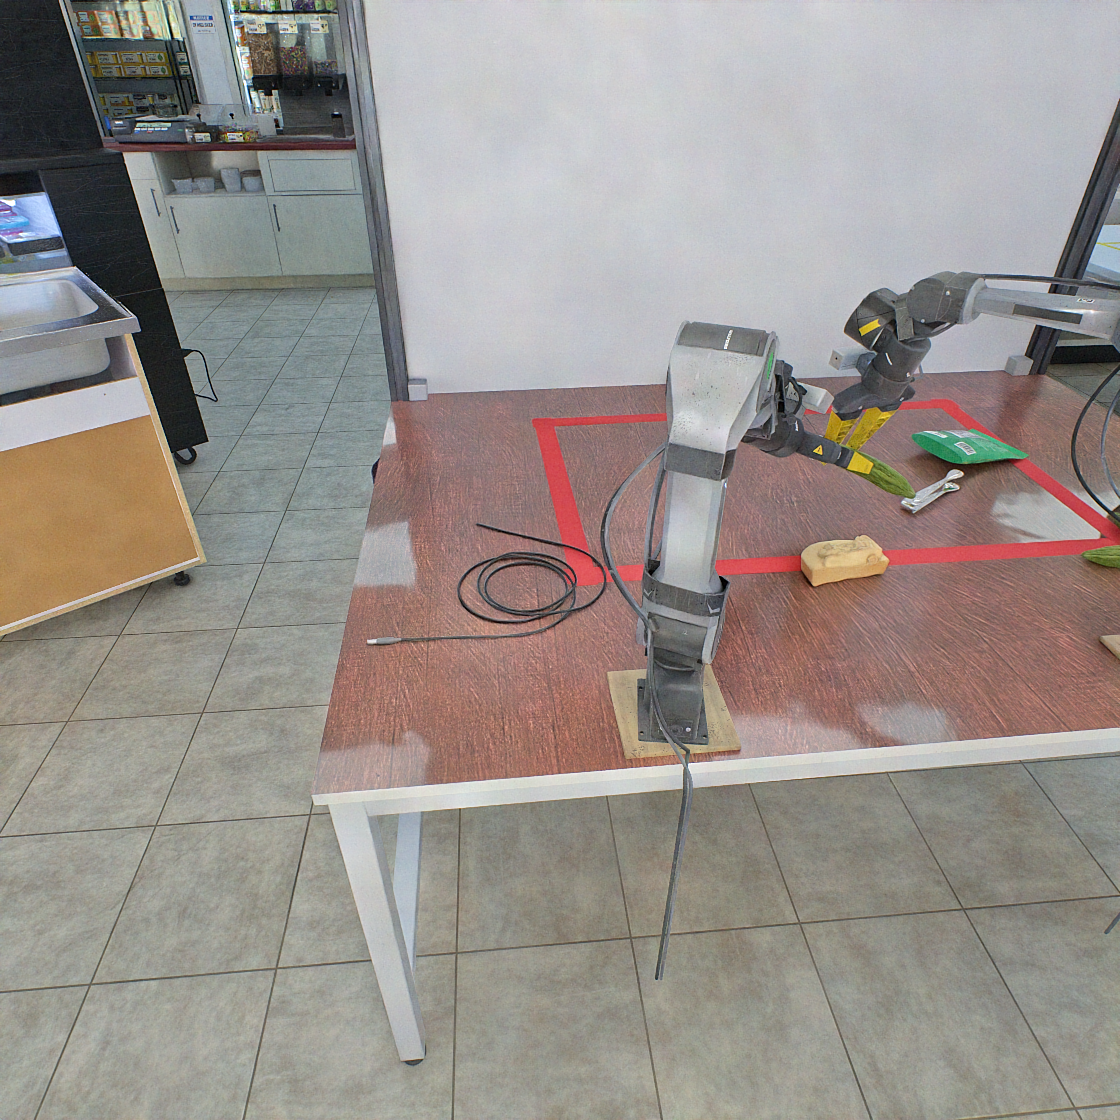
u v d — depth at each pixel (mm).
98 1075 1171
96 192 2257
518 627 992
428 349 1600
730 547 1148
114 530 1972
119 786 1627
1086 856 1481
